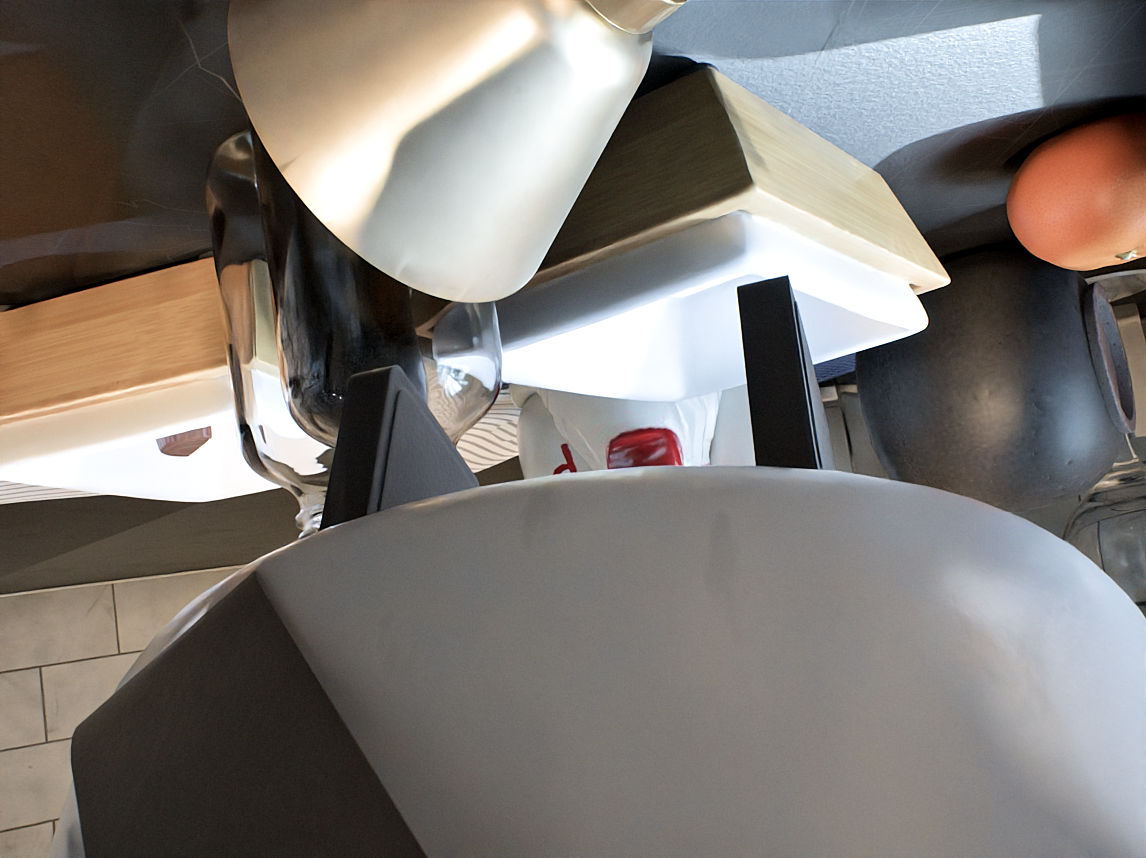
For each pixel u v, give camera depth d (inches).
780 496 2.28
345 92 5.55
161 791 2.05
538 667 2.02
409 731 2.01
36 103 8.04
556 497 2.35
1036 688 2.01
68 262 11.14
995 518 2.37
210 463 15.29
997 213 14.66
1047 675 2.04
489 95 5.51
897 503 2.30
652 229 8.62
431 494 3.74
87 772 2.25
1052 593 2.21
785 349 3.10
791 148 9.55
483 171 5.75
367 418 3.52
